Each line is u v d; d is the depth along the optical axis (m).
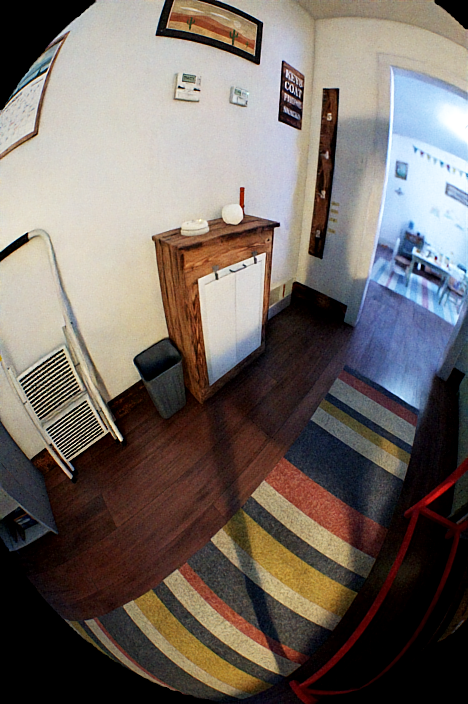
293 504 0.788
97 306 0.746
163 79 0.531
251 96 0.912
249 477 0.882
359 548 0.600
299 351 1.578
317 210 1.703
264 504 0.785
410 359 1.562
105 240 0.685
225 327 1.106
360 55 0.829
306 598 0.454
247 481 0.866
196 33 0.460
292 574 0.544
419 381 1.367
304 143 1.455
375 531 0.647
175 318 0.981
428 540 0.525
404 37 0.470
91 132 0.430
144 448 0.904
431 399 1.225
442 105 1.245
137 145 0.621
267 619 0.383
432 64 0.476
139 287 0.904
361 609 0.366
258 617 0.390
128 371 0.985
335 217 1.638
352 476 0.879
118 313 0.850
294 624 0.361
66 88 0.211
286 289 1.935
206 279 0.894
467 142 1.637
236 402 1.207
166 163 0.768
